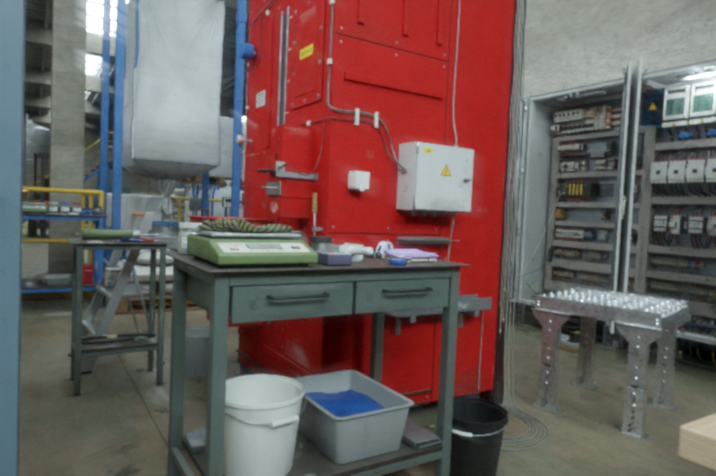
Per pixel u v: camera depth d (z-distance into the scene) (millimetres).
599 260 4789
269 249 1480
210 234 1467
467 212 2632
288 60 2564
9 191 964
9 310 975
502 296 2756
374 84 2270
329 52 2201
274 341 2665
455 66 2518
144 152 5627
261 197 2843
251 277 1429
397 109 2361
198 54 6007
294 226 2480
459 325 2645
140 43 5592
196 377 3059
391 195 2373
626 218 3843
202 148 5930
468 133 2602
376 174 2323
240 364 3122
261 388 1758
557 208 5163
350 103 2228
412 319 2337
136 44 5551
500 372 2832
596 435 2480
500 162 2735
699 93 3965
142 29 5610
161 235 6053
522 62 2772
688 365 3802
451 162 2373
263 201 2818
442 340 1859
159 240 3045
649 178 4347
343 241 2253
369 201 2312
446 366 1840
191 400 2696
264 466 1529
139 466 1999
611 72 4922
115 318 4504
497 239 2759
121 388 2825
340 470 1637
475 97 2612
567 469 2128
